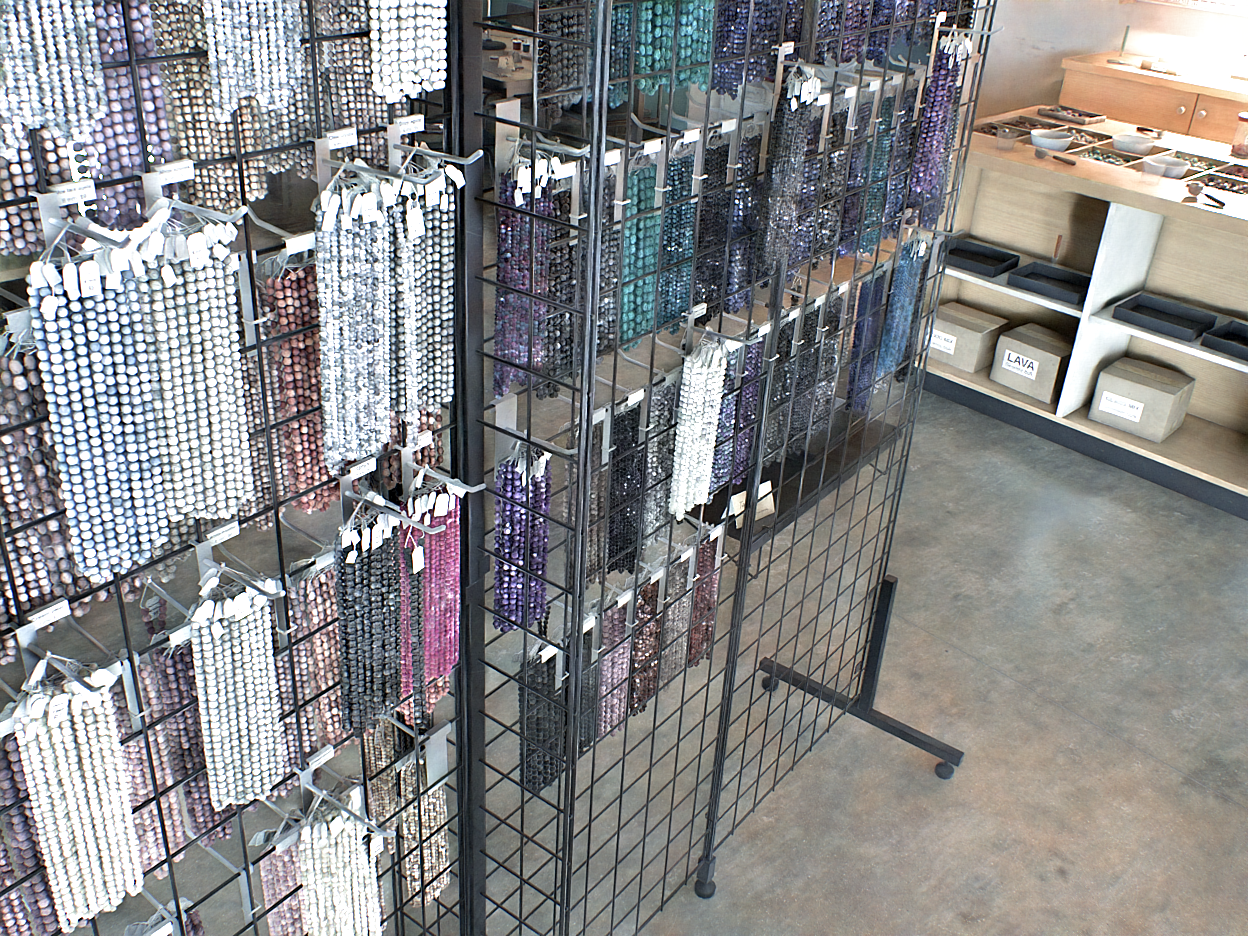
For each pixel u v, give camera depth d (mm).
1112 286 3756
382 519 1082
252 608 986
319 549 3181
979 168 4228
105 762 926
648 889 2232
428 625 1190
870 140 1733
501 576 1306
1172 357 3953
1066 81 5512
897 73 1825
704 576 1818
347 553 1062
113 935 2078
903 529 3439
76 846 935
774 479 2078
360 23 944
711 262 1511
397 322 1015
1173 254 3848
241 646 1002
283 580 1054
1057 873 2323
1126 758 2627
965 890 2272
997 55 6227
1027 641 2991
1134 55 5693
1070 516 3559
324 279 935
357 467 1087
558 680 1528
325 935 1229
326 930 1228
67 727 872
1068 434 3941
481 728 1391
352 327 971
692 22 1311
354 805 1180
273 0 819
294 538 3221
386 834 1107
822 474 1999
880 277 1981
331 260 944
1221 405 3883
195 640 959
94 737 895
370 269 966
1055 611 3115
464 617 1296
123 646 2777
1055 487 3714
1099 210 3982
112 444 824
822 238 1740
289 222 5602
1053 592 3193
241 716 1021
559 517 3393
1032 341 4010
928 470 3767
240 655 990
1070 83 5502
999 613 3092
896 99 1758
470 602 1285
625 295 1386
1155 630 3064
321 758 1186
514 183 1085
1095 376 3954
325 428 1005
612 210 1305
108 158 813
